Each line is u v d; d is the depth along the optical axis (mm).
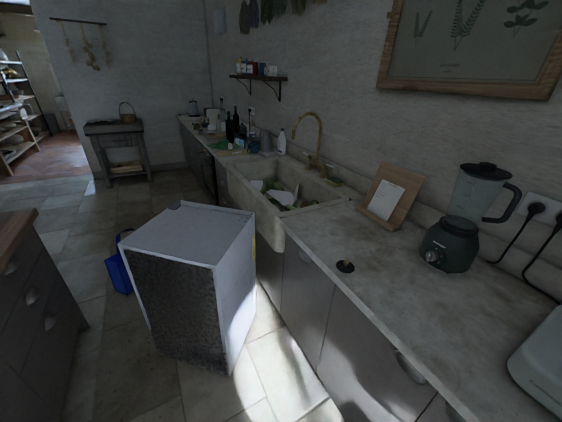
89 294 1830
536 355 525
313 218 1183
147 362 1418
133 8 3080
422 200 1148
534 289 820
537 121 758
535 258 807
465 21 856
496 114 843
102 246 2332
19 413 841
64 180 3662
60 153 4807
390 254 959
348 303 882
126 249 1044
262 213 1350
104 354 1449
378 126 1281
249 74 2232
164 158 4064
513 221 862
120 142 3300
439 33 934
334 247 986
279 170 2024
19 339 925
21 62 5160
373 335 795
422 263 918
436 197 1087
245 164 1896
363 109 1344
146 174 3989
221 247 1046
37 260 1171
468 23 850
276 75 1939
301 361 1455
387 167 1177
